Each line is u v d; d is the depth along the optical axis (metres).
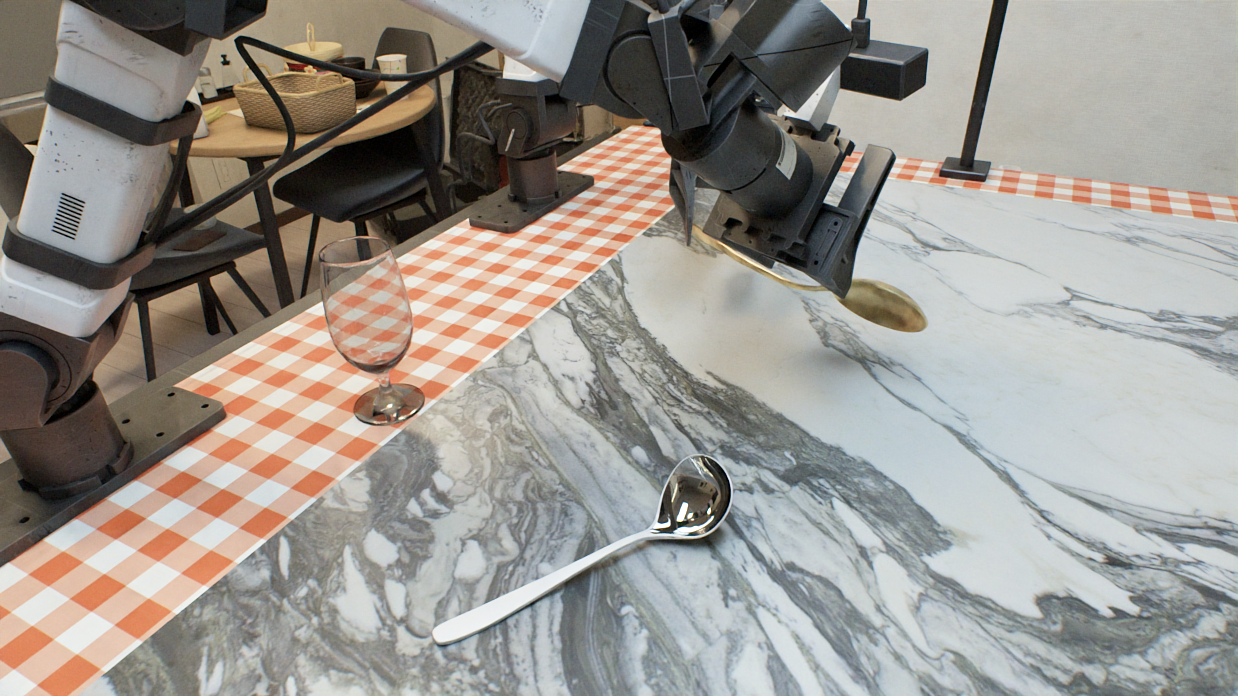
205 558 0.490
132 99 0.411
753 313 0.743
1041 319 0.720
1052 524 0.497
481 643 0.430
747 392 0.631
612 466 0.556
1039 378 0.638
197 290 2.800
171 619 0.449
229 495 0.540
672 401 0.623
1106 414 0.594
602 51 0.422
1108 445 0.563
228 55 2.923
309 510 0.525
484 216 0.948
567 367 0.670
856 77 0.521
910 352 0.677
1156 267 0.807
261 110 1.936
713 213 0.609
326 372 0.673
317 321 0.752
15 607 0.460
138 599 0.463
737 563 0.475
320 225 3.304
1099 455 0.553
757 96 0.756
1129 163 1.397
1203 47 1.270
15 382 0.470
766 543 0.489
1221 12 1.239
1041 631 0.428
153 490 0.547
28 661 0.428
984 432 0.579
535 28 0.417
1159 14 1.276
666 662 0.417
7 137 1.587
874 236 0.892
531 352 0.692
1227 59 1.263
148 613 0.454
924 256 0.843
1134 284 0.775
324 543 0.498
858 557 0.477
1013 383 0.633
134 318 2.629
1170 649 0.416
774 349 0.687
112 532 0.512
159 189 2.787
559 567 0.476
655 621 0.440
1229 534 0.486
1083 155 1.425
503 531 0.503
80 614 0.455
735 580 0.464
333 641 0.433
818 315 0.737
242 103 1.956
